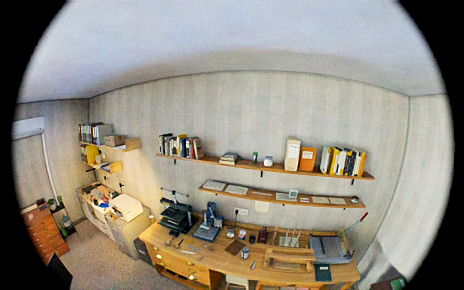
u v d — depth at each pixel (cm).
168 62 112.1
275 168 133.4
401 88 81.6
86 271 112.2
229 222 175.5
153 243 131.2
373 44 45.2
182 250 129.5
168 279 156.7
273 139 146.6
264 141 149.4
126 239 167.9
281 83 134.2
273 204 159.0
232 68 136.0
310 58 89.7
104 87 167.8
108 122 213.5
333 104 123.8
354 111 118.3
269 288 117.7
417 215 65.3
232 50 92.5
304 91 129.7
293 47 77.9
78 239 163.3
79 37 38.9
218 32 67.4
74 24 27.6
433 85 40.0
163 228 157.7
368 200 126.6
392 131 106.7
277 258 109.2
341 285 129.4
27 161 99.4
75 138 210.2
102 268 133.7
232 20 55.4
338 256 105.8
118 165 211.4
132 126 195.6
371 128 115.2
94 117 227.8
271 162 137.3
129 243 167.8
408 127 97.1
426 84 46.6
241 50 91.9
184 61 113.3
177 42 76.6
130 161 210.2
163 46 79.7
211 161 147.1
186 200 190.8
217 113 157.0
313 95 127.9
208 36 71.8
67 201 185.3
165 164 189.0
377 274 87.8
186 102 164.4
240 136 155.1
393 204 110.2
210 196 178.8
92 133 197.4
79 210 212.0
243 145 156.0
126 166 216.0
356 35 45.0
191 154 152.0
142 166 203.3
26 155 97.3
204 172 174.5
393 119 104.0
